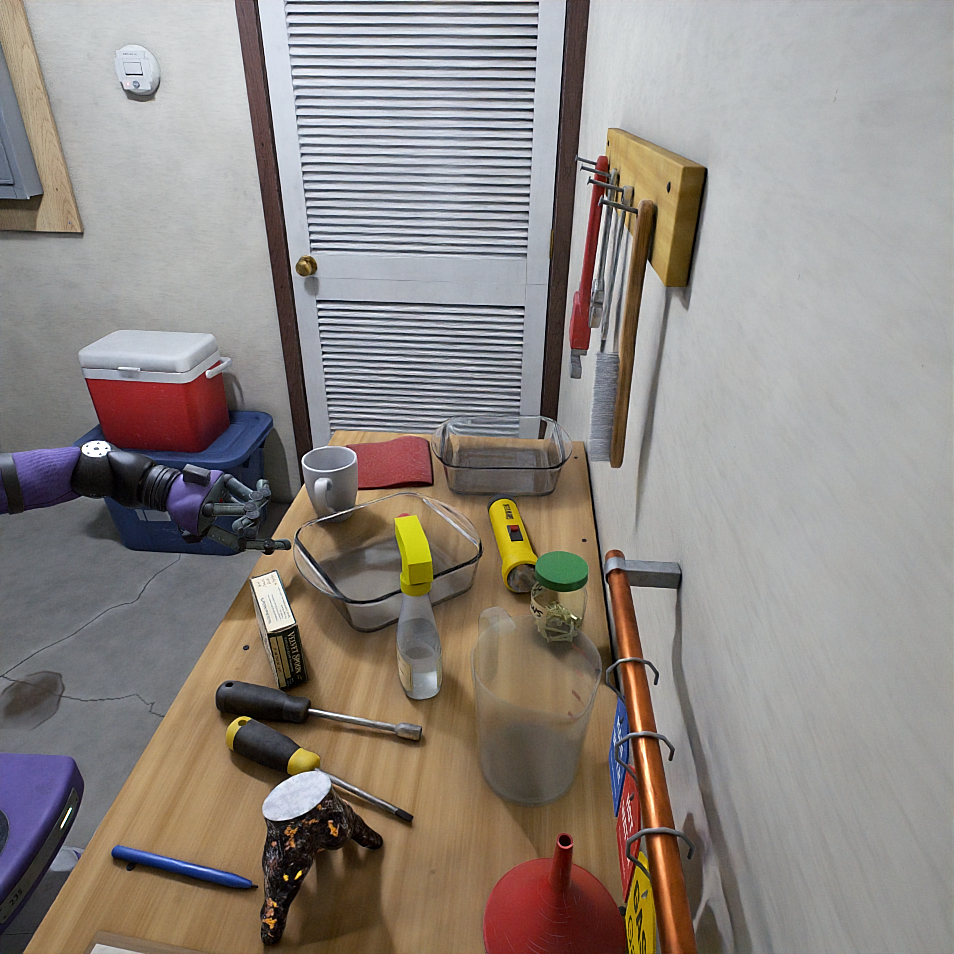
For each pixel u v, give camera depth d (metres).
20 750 1.722
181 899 0.569
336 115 2.069
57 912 0.559
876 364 0.246
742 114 0.421
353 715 0.738
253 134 2.077
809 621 0.290
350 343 2.404
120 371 2.139
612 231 1.067
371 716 0.737
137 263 2.320
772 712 0.326
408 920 0.556
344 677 0.786
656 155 0.607
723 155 0.459
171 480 0.880
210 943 0.540
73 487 0.869
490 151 2.067
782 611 0.320
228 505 0.874
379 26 1.938
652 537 0.634
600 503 1.047
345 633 0.849
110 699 1.868
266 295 2.339
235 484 0.905
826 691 0.272
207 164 2.142
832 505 0.275
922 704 0.208
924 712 0.207
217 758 0.689
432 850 0.608
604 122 1.278
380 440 1.319
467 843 0.614
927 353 0.215
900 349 0.230
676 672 0.518
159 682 1.924
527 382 2.420
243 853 0.604
